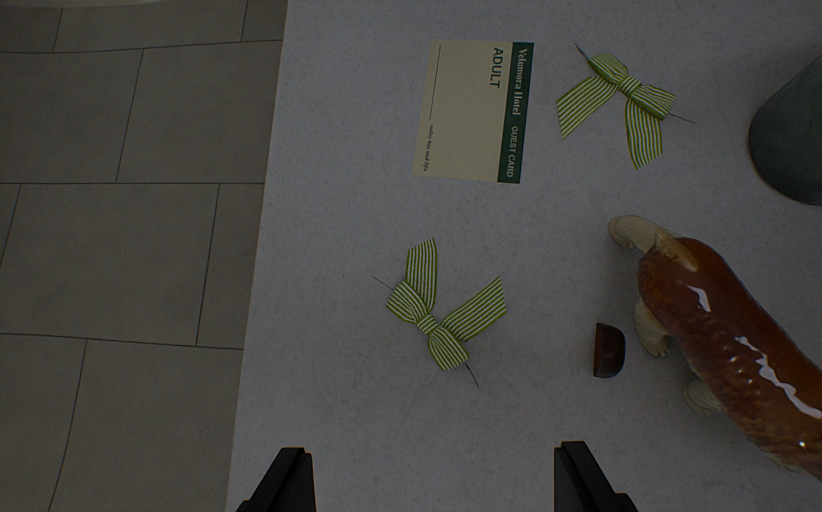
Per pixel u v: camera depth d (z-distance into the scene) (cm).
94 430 110.5
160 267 117.3
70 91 133.7
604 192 30.8
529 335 29.5
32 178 128.9
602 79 32.2
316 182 33.9
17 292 121.6
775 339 20.1
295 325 31.8
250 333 32.1
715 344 20.9
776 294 28.0
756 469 26.2
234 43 129.0
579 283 29.8
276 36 127.5
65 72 135.5
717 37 32.1
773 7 32.0
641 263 23.4
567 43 33.5
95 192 124.9
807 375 19.6
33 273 122.2
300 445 30.0
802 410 19.2
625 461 27.2
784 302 27.9
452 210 32.0
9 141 132.7
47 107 133.6
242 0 131.9
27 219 126.2
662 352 27.4
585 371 28.6
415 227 32.1
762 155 28.5
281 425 30.5
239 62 127.4
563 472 10.8
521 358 29.3
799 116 25.0
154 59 131.8
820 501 25.6
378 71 35.1
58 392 113.9
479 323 29.7
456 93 33.8
